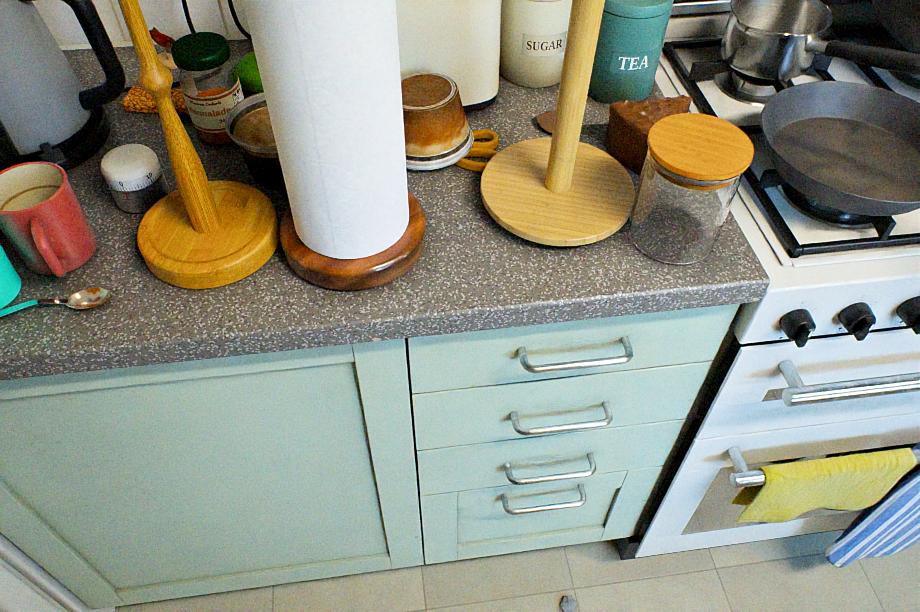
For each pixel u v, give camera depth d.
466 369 0.863
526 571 1.471
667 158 0.698
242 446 0.939
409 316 0.735
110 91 0.874
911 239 0.830
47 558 1.089
